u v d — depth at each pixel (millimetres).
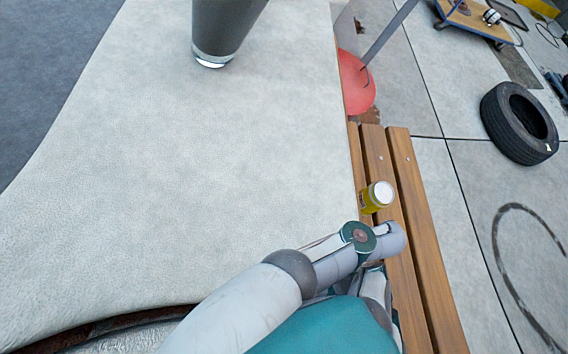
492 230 1209
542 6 4470
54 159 172
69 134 188
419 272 602
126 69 252
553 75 2727
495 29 2669
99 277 142
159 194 189
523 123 1977
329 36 417
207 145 236
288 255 87
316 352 58
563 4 4665
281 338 59
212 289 158
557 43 3782
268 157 251
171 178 202
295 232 208
